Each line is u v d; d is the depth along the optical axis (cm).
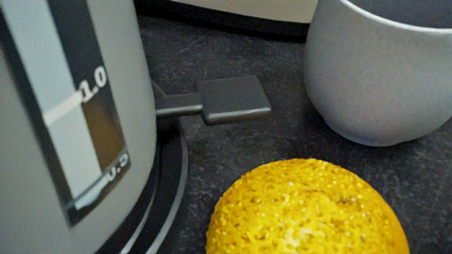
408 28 17.7
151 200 18.4
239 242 15.4
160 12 31.9
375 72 19.1
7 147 10.5
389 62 18.6
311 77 22.1
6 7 9.2
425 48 18.0
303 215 15.6
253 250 15.1
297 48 29.8
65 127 11.5
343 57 19.7
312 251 14.8
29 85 10.2
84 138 12.2
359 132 21.7
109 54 12.6
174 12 30.4
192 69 27.3
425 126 20.9
